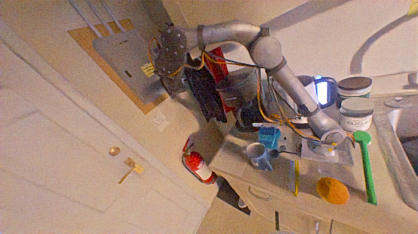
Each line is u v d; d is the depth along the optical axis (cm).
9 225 47.3
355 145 43.1
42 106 54.0
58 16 57.1
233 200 130.4
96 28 66.9
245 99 58.7
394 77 49.3
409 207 28.5
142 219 85.6
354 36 48.7
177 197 106.7
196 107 123.6
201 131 128.6
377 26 44.3
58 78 56.6
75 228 61.1
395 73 49.2
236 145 68.7
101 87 69.4
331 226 47.1
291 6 30.5
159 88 86.2
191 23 47.2
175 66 32.2
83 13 60.4
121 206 76.2
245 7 35.2
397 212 28.7
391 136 40.7
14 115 48.5
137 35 75.5
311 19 51.6
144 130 86.9
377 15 42.7
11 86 48.0
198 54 54.3
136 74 75.2
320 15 49.6
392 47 45.7
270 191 44.3
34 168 52.4
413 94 48.2
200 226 124.7
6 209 46.8
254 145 53.4
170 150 101.9
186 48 30.1
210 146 138.9
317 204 36.1
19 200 49.1
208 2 39.6
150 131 90.0
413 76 46.5
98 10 68.1
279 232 97.1
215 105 103.4
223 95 61.6
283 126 64.8
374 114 48.6
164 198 98.9
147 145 88.3
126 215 78.2
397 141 38.9
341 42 51.7
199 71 93.9
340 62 56.1
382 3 40.6
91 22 66.0
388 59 48.2
